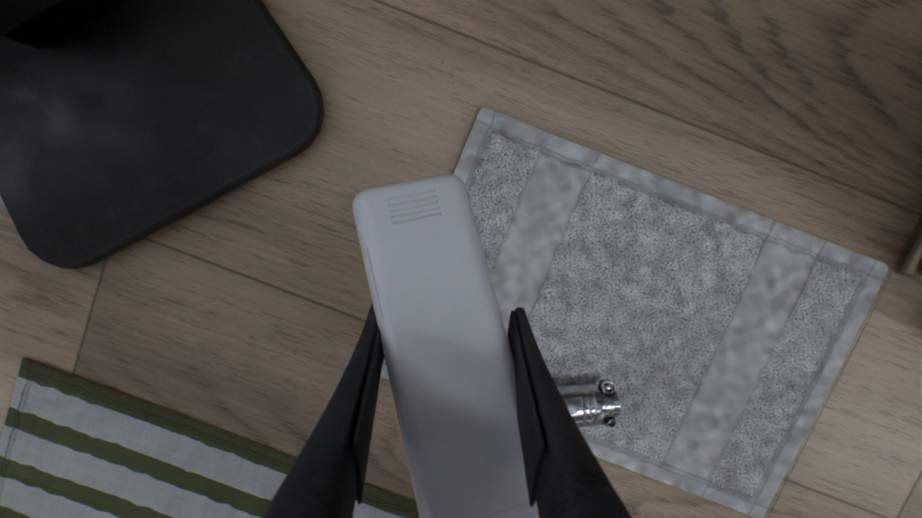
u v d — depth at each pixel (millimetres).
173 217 293
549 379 124
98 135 286
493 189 295
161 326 315
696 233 296
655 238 297
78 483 328
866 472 316
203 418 322
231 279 310
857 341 306
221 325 314
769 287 299
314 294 310
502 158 293
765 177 294
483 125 291
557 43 288
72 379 319
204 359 317
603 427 312
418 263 144
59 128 286
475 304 143
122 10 277
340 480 97
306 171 300
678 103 290
